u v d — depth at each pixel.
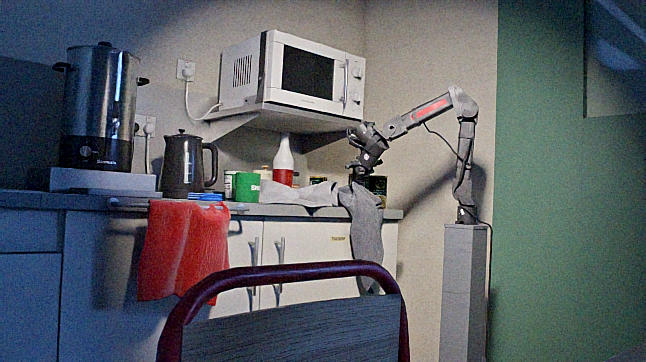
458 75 2.194
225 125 1.949
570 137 1.764
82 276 1.183
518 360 1.847
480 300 1.596
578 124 1.745
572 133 1.759
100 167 1.426
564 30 1.802
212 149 1.830
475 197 2.091
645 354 0.613
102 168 1.430
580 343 1.686
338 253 1.730
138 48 1.857
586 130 1.723
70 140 1.420
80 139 1.414
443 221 2.201
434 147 2.264
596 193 1.684
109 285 1.224
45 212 1.146
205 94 2.041
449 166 2.198
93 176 1.408
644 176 1.575
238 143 2.132
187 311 0.473
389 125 1.670
